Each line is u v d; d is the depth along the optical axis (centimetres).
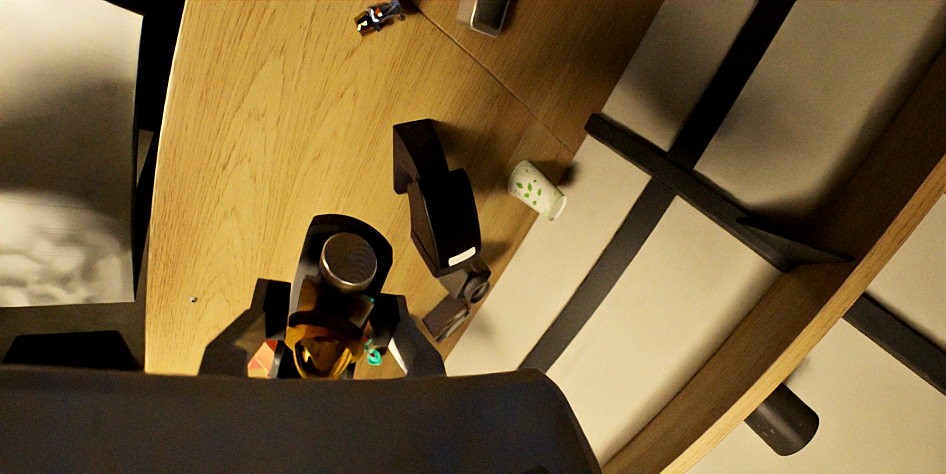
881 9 37.4
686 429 37.9
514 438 10.2
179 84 21.4
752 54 48.0
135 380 6.1
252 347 10.1
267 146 29.3
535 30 43.7
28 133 21.2
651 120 63.9
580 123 67.6
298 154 32.2
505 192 63.5
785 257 42.0
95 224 28.6
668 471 34.2
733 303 50.4
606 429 63.2
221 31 21.5
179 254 28.4
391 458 7.9
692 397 45.1
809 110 44.3
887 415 33.8
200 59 21.5
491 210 63.9
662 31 63.0
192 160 25.0
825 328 25.9
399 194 44.6
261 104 26.8
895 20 36.1
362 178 39.8
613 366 64.3
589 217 72.1
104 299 33.0
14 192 22.2
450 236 36.6
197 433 6.0
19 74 19.1
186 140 23.8
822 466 38.1
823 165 42.6
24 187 22.6
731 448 47.2
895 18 36.1
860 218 29.4
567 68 53.7
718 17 55.1
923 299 32.6
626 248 61.9
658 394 57.3
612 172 69.2
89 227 28.3
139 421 5.5
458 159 49.5
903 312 34.0
